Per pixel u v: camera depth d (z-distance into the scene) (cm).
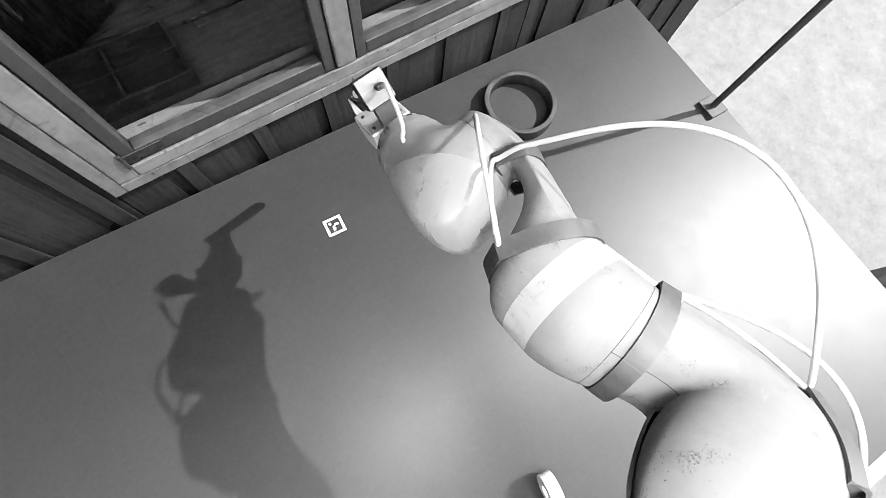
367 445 86.4
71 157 83.9
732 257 105.4
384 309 95.1
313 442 85.9
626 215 106.7
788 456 28.6
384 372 91.0
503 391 91.6
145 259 94.5
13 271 100.7
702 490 28.2
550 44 121.6
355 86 54.0
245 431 85.5
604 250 40.6
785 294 103.4
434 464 86.3
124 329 89.7
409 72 125.5
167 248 95.6
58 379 85.9
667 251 104.6
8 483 79.9
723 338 38.7
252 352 90.2
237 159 113.6
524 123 112.8
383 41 108.4
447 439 87.9
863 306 104.0
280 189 102.0
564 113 114.7
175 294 92.7
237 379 88.4
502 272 41.5
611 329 36.7
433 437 87.8
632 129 114.8
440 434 88.1
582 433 90.2
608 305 37.0
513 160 46.8
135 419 84.7
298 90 104.7
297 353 90.8
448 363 92.5
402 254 99.3
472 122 49.1
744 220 108.8
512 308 40.7
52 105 74.3
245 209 99.8
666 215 107.6
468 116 50.1
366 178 104.5
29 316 89.1
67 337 88.4
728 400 33.3
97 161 88.3
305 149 105.7
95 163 88.5
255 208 100.0
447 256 100.0
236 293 93.7
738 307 101.5
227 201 100.1
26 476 80.5
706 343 37.7
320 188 102.8
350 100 69.4
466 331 94.9
